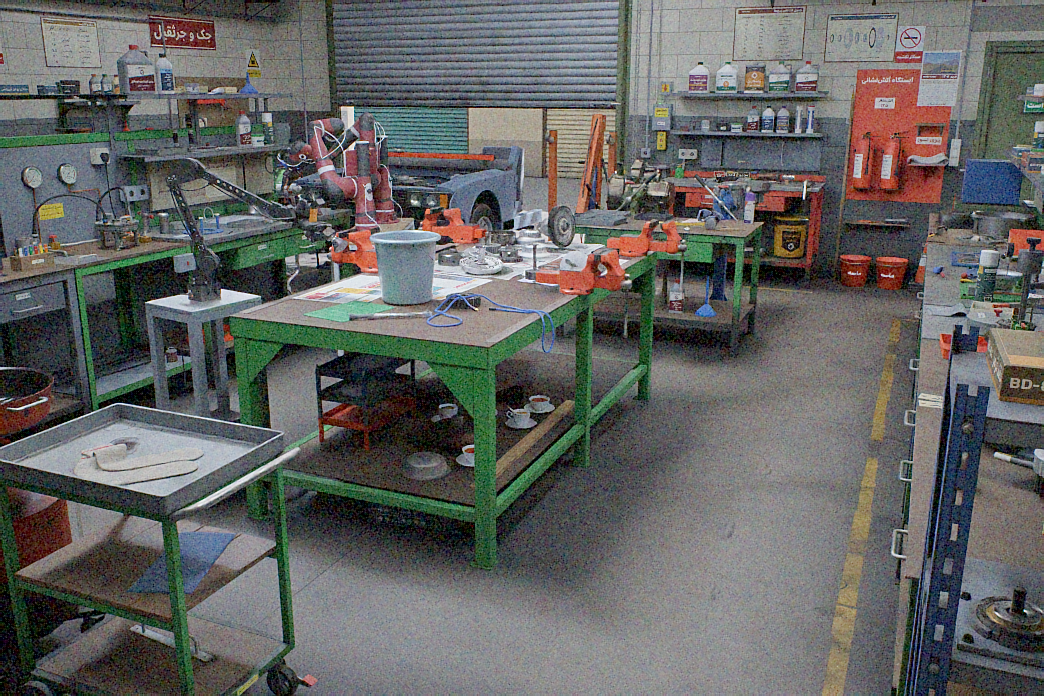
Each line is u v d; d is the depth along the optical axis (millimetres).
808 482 4153
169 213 5772
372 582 3306
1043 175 4211
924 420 2373
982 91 7735
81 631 2937
